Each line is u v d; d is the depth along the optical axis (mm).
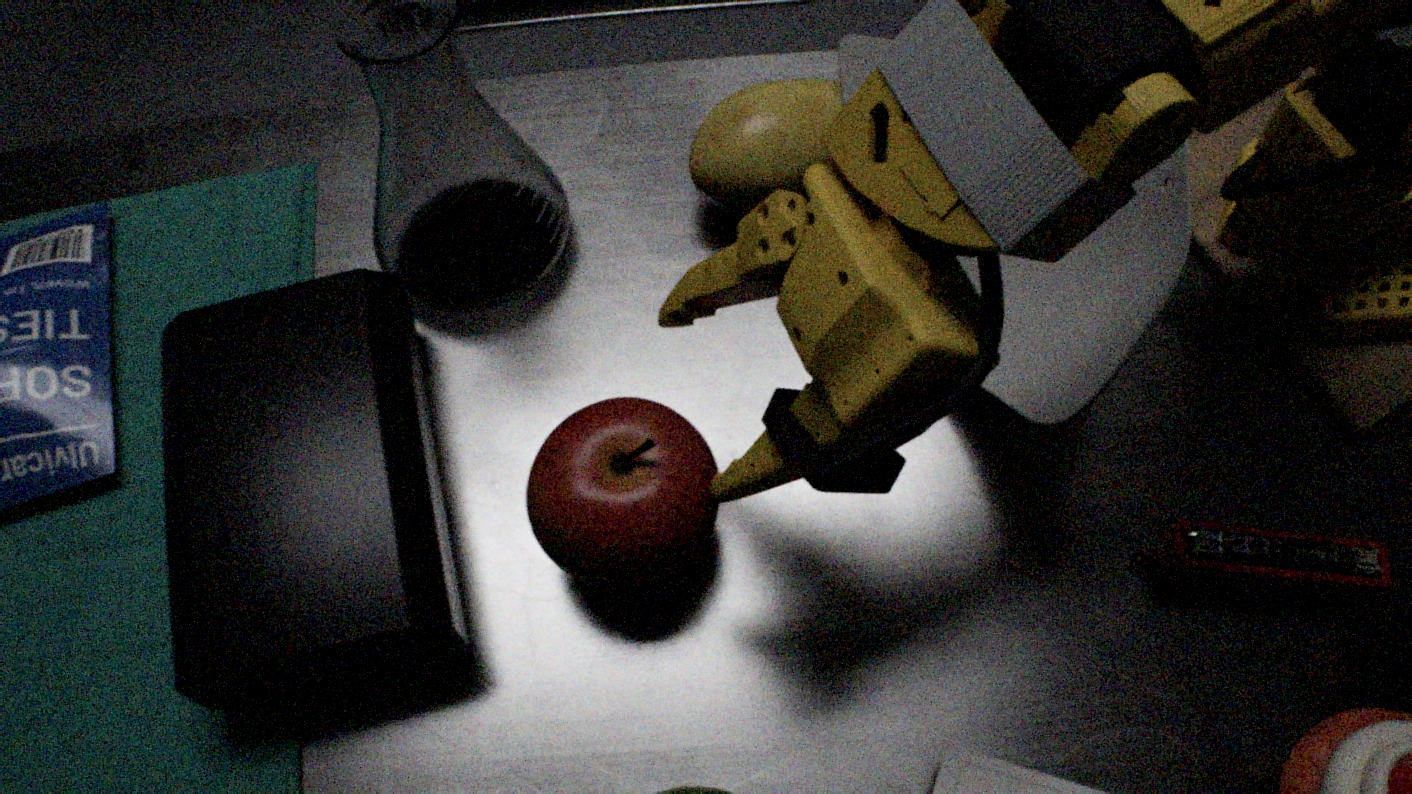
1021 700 367
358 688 376
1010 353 390
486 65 1736
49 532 403
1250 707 362
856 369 261
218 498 354
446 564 363
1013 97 226
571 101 488
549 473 343
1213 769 353
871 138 260
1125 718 362
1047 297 392
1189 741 358
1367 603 375
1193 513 393
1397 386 404
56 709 372
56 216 472
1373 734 297
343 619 336
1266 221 378
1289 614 375
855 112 261
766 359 427
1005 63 248
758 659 376
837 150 267
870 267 251
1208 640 373
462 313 441
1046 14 222
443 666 378
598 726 368
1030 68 240
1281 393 414
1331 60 321
